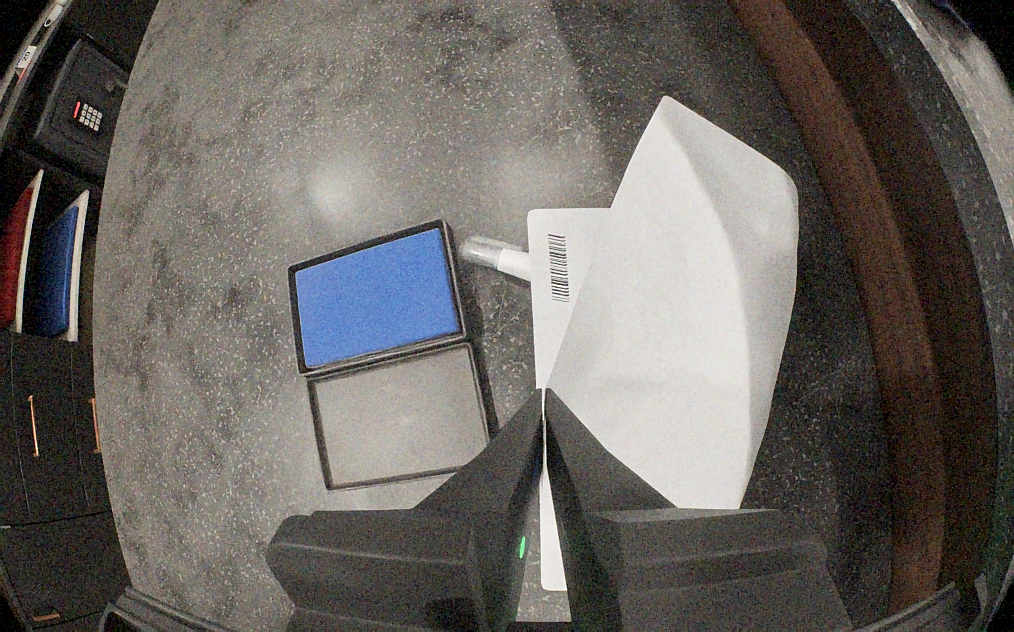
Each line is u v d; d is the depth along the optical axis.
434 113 0.271
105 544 0.894
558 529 0.100
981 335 0.120
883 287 0.196
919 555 0.166
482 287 0.252
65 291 0.998
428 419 0.245
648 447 0.161
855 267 0.220
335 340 0.247
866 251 0.205
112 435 0.288
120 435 0.286
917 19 0.067
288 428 0.261
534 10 0.271
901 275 0.178
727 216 0.183
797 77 0.217
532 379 0.242
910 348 0.180
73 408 0.922
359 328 0.246
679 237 0.162
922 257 0.157
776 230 0.192
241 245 0.283
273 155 0.288
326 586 0.050
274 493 0.258
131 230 0.309
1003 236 0.064
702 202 0.179
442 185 0.264
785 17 0.200
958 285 0.133
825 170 0.225
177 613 0.057
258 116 0.297
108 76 1.059
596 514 0.063
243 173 0.291
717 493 0.174
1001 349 0.073
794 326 0.223
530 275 0.236
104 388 0.295
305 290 0.254
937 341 0.156
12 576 0.423
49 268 1.038
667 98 0.211
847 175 0.204
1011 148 0.057
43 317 1.017
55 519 0.729
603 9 0.264
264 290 0.275
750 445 0.179
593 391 0.144
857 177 0.195
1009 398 0.069
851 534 0.202
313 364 0.248
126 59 1.169
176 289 0.290
